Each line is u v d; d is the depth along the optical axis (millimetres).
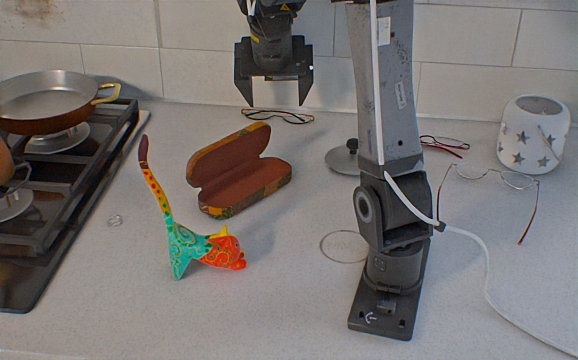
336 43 1182
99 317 803
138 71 1251
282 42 1024
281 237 935
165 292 840
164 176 1059
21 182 955
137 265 882
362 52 740
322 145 1144
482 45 1155
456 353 762
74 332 782
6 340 770
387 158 765
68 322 795
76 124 1085
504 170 1085
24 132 1054
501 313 809
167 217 814
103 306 818
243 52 1100
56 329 786
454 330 792
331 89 1229
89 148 1112
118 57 1240
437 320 805
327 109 1249
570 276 873
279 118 1223
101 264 883
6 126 1052
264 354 758
